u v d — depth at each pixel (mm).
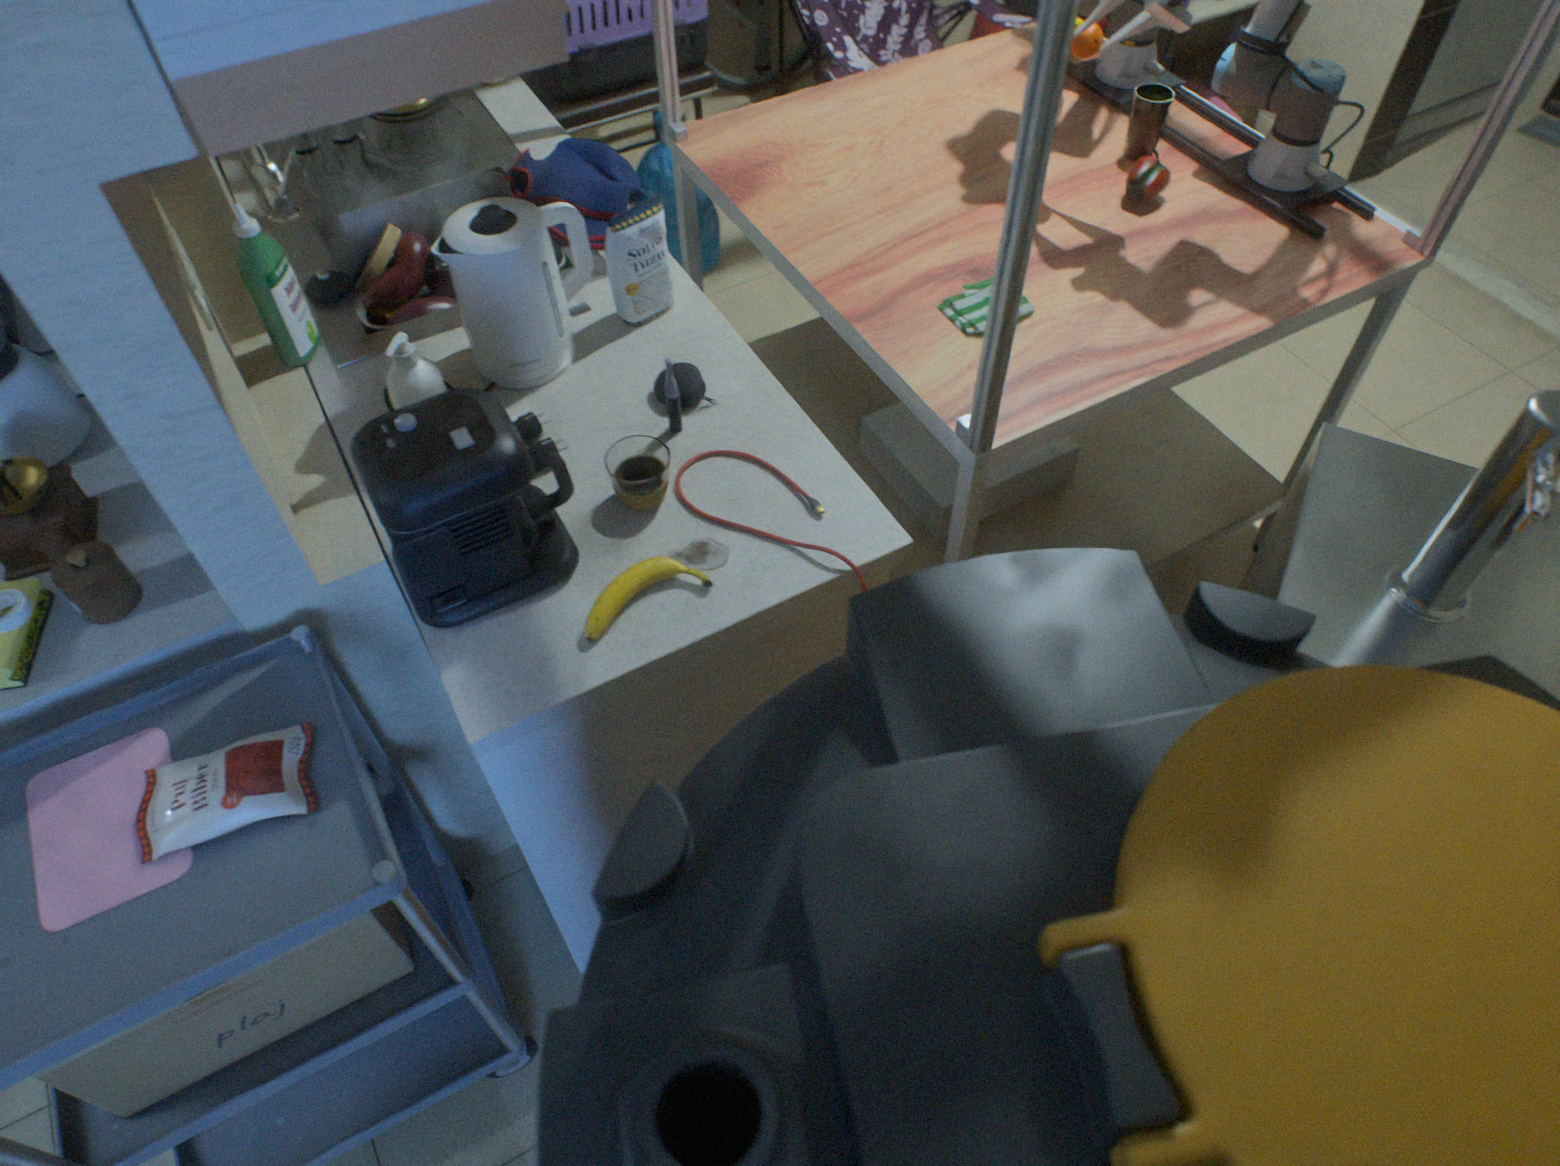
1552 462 1246
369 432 1279
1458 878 798
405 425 1273
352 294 2076
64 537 1459
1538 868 802
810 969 833
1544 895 789
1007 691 990
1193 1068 717
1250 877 800
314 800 1290
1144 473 2471
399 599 1528
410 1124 1837
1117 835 873
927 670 1005
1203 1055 722
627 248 1654
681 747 1589
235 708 1375
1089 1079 750
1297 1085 710
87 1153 1365
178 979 1159
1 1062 1107
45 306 1017
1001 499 2369
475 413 1297
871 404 2623
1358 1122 695
